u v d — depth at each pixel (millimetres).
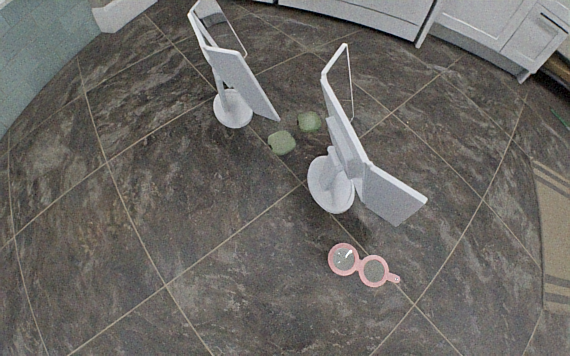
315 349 418
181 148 617
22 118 640
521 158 698
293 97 728
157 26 916
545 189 638
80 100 687
